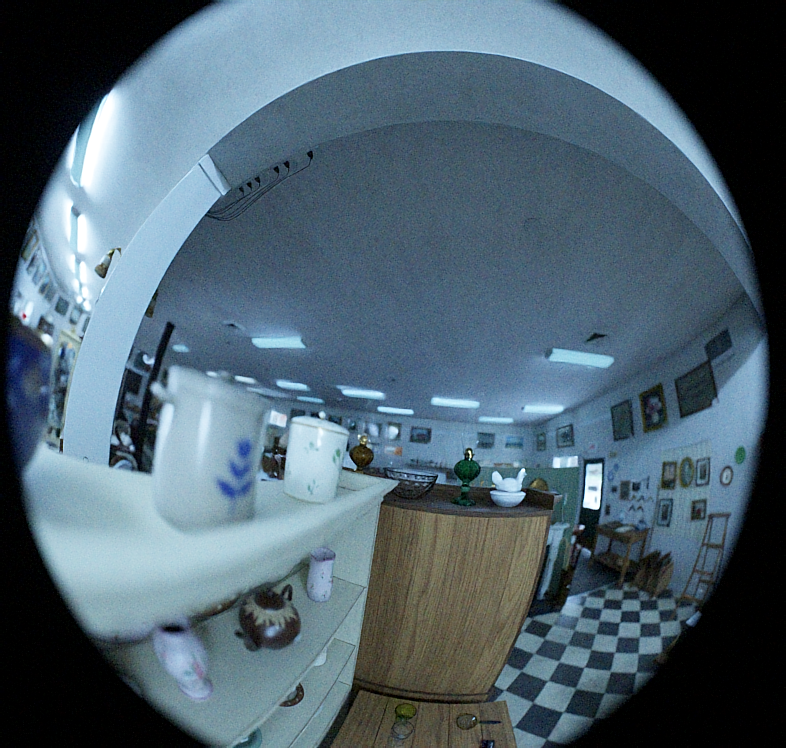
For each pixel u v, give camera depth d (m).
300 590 0.470
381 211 1.234
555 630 0.911
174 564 0.056
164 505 0.138
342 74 0.263
